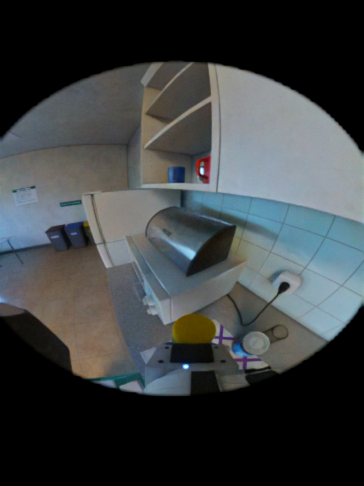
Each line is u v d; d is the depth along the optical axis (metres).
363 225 0.136
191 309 0.384
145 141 0.479
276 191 0.119
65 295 1.121
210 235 0.337
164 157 0.563
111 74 0.289
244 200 0.477
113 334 0.780
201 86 0.199
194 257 0.320
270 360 0.170
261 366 0.157
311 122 0.051
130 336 0.305
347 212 0.059
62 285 1.268
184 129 0.290
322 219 0.243
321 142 0.056
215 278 0.339
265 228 0.424
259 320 0.351
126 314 0.401
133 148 1.839
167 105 0.333
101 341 0.678
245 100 0.089
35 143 1.074
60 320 0.770
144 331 0.333
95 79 0.300
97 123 1.113
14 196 1.435
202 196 0.699
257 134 0.108
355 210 0.051
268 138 0.100
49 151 1.491
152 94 0.344
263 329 0.306
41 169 1.574
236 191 0.168
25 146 1.008
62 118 0.736
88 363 0.418
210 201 0.654
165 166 0.589
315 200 0.084
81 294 1.198
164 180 0.623
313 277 0.273
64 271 1.551
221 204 0.594
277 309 0.385
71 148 1.707
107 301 1.171
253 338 0.224
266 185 0.127
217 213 0.633
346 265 0.180
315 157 0.069
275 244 0.397
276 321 0.327
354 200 0.050
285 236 0.359
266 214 0.408
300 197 0.097
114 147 2.140
